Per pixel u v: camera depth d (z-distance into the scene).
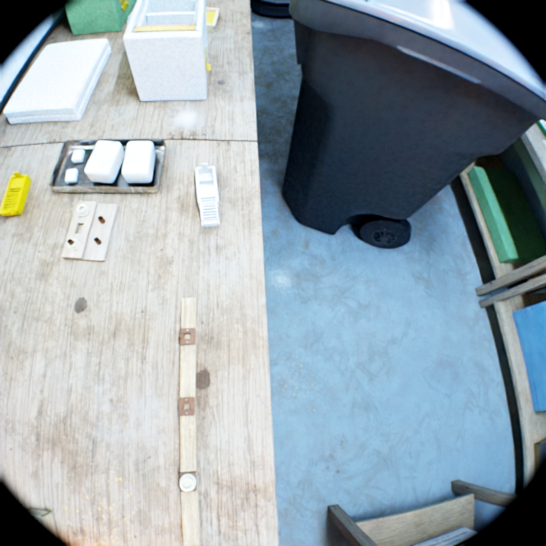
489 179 1.547
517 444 1.256
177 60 0.546
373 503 1.125
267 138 1.779
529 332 1.275
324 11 0.593
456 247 1.635
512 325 1.360
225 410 0.421
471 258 1.620
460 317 1.476
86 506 0.351
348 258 1.532
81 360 0.423
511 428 1.285
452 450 1.229
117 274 0.477
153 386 0.422
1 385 0.393
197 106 0.634
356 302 1.447
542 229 1.502
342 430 1.226
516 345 1.322
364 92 0.791
